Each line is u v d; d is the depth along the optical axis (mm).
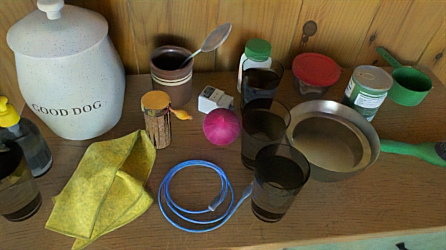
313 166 558
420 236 619
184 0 689
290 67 857
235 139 665
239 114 714
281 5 725
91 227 508
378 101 651
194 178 597
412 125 723
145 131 610
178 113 681
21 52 497
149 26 723
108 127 646
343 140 671
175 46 696
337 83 805
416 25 810
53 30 506
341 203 580
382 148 655
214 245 516
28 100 558
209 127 617
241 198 568
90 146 599
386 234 554
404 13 780
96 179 551
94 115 585
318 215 562
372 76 658
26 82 536
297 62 746
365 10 761
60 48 499
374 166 640
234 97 749
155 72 652
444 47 873
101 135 652
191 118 689
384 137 693
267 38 783
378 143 591
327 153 653
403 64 899
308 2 728
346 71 840
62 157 611
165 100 571
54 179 579
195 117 700
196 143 652
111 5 678
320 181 609
